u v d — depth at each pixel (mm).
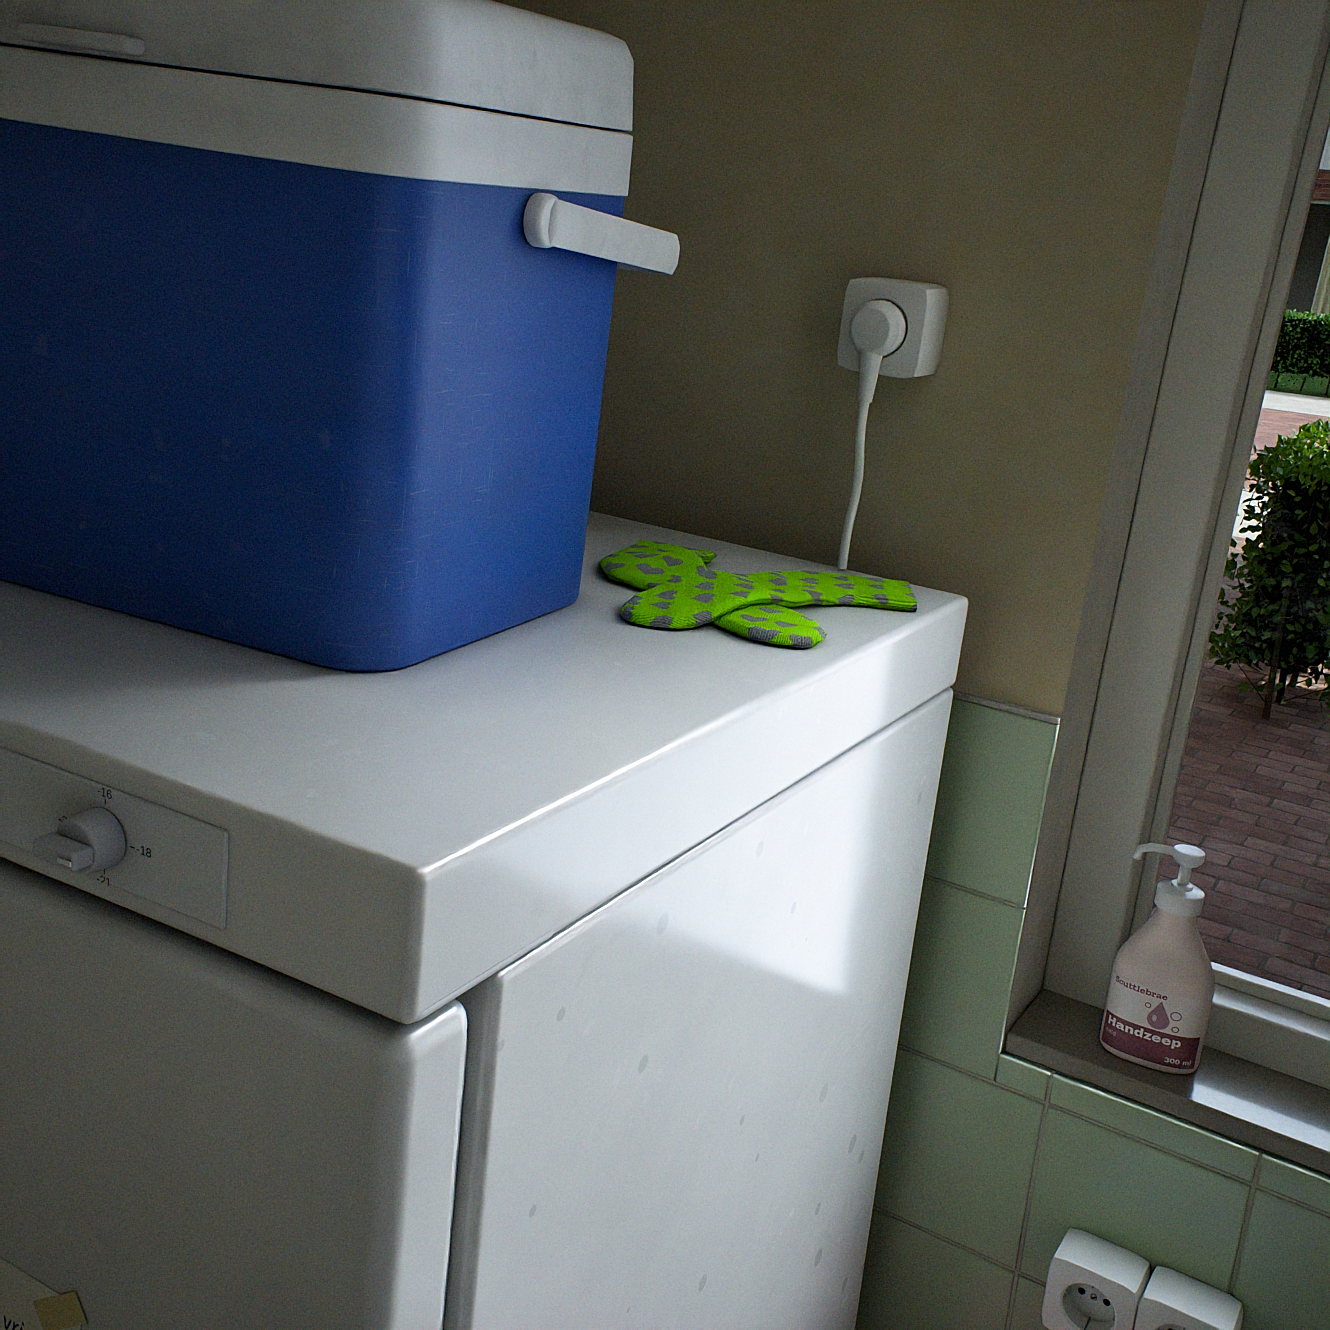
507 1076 712
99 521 880
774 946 967
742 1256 1045
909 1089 1303
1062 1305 1224
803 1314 1193
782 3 1175
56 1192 763
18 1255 787
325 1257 678
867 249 1179
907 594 1100
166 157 799
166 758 698
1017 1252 1284
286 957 660
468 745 751
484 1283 740
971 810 1223
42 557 906
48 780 710
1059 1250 1225
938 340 1153
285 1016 663
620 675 880
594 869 738
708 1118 937
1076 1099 1229
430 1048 651
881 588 1108
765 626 981
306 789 681
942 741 1171
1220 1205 1190
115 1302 756
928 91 1134
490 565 902
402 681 831
